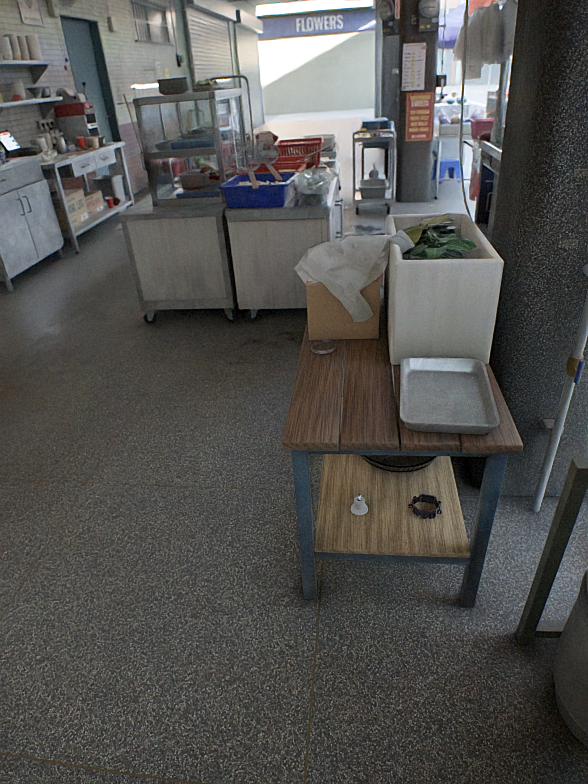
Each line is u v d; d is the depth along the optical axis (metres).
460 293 1.178
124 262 4.259
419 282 1.175
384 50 8.319
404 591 1.415
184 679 1.241
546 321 1.349
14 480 1.936
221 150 2.633
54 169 4.190
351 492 1.458
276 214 2.603
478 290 1.169
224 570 1.520
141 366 2.657
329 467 1.556
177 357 2.715
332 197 2.752
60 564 1.574
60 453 2.065
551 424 1.490
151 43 7.378
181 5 8.564
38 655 1.313
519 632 1.249
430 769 1.035
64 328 3.159
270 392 2.355
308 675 1.231
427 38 4.589
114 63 6.346
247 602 1.421
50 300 3.611
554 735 1.067
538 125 1.129
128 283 3.792
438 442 1.031
